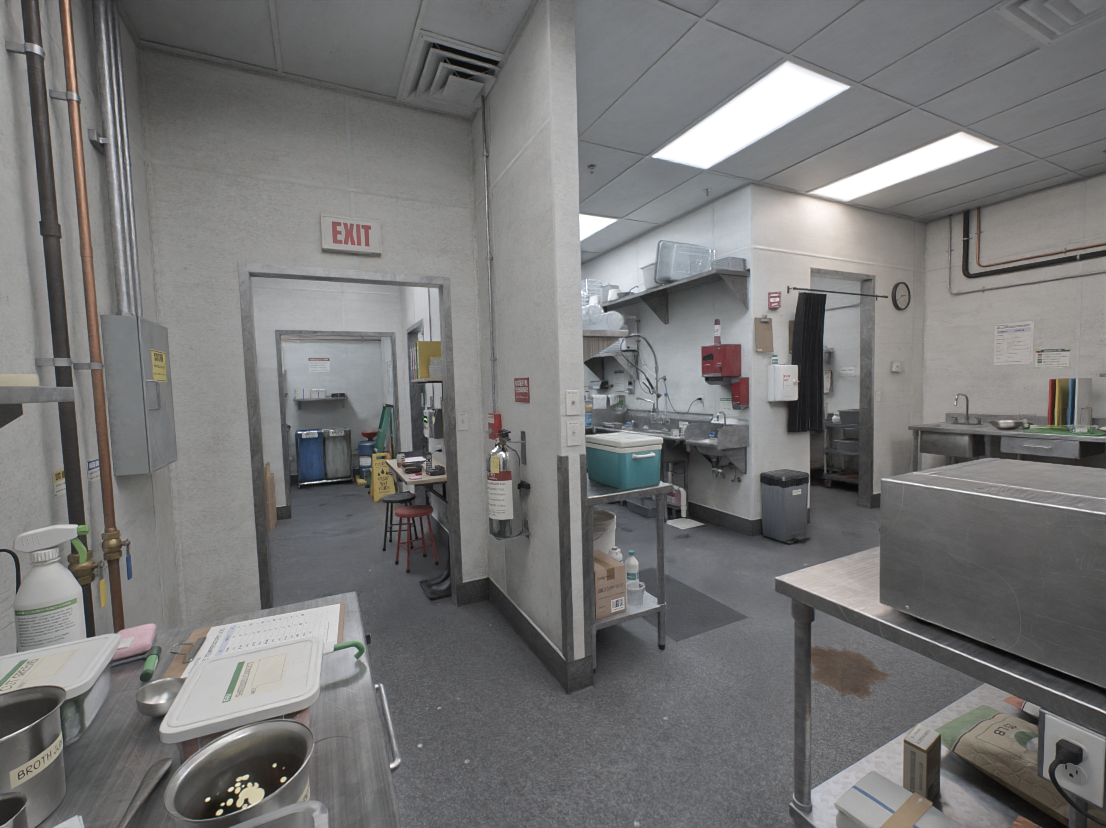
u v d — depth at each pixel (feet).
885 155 12.233
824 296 14.614
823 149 11.821
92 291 5.052
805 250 14.804
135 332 5.871
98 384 5.097
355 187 9.065
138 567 6.428
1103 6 7.294
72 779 2.234
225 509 8.352
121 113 6.354
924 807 3.900
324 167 8.819
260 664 2.531
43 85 4.290
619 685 7.435
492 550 10.279
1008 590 2.917
